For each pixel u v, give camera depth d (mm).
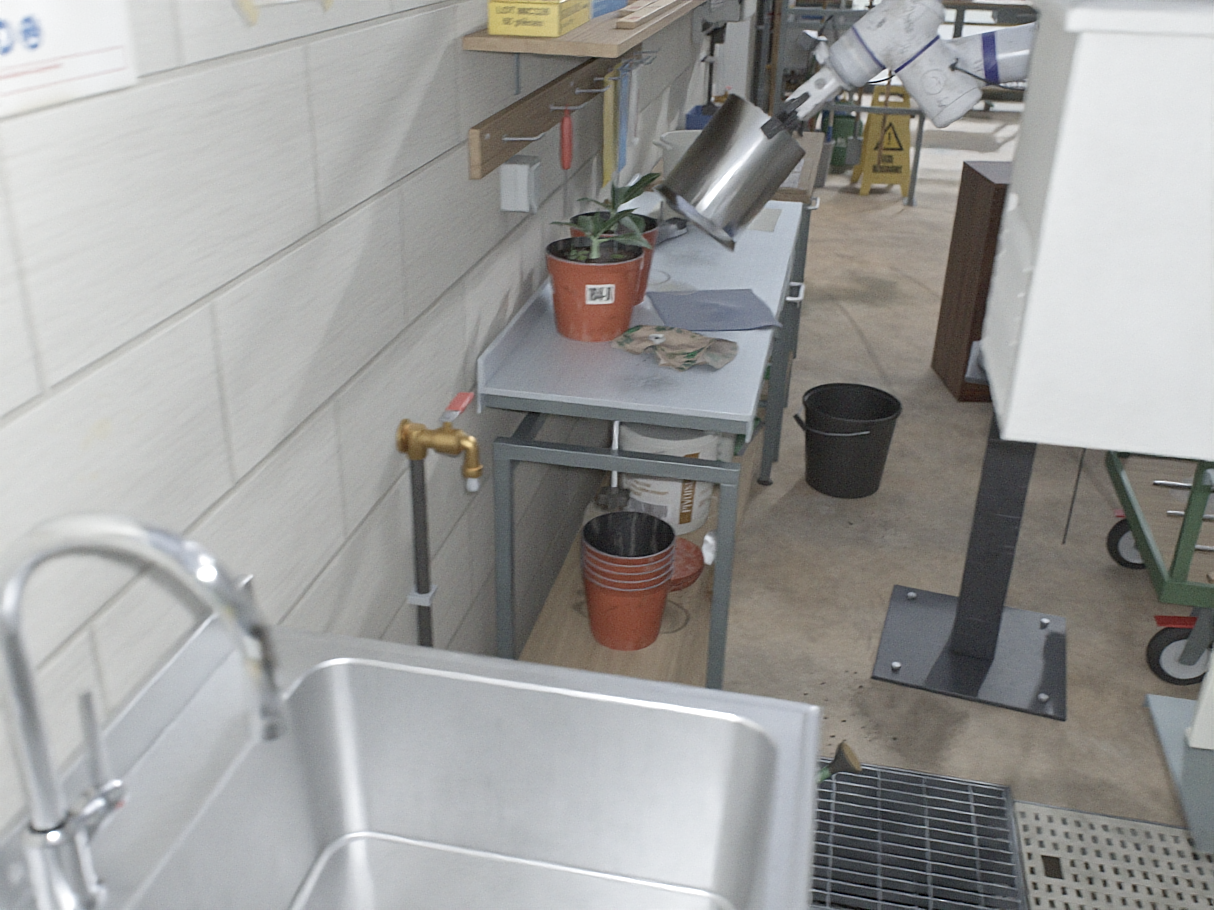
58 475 944
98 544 757
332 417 1461
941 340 4374
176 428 1109
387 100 1523
